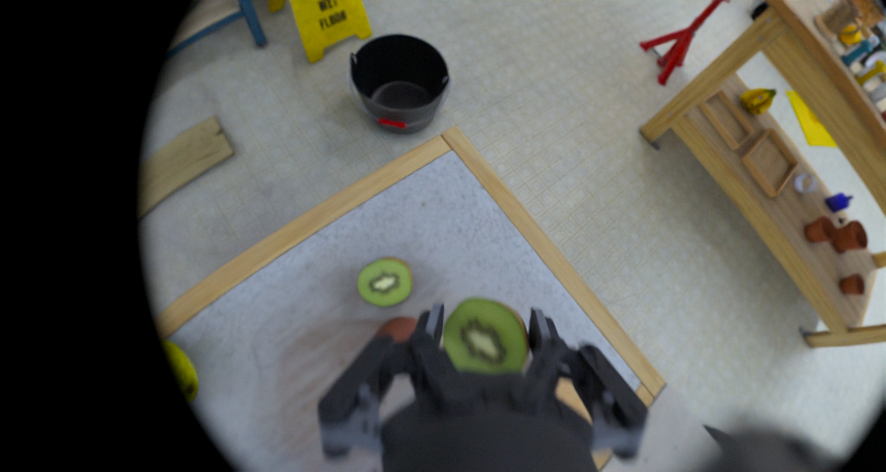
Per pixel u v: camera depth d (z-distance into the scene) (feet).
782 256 4.957
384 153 4.230
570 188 4.913
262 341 1.106
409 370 0.573
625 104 5.821
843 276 5.046
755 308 5.265
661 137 5.829
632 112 5.809
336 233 1.310
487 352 0.699
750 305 5.252
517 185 4.662
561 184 4.888
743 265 5.474
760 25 3.562
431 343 0.573
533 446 0.298
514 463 0.274
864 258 5.421
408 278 1.216
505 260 1.489
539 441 0.307
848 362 5.606
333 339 1.186
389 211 1.404
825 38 3.192
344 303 1.238
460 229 1.472
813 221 4.958
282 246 1.232
